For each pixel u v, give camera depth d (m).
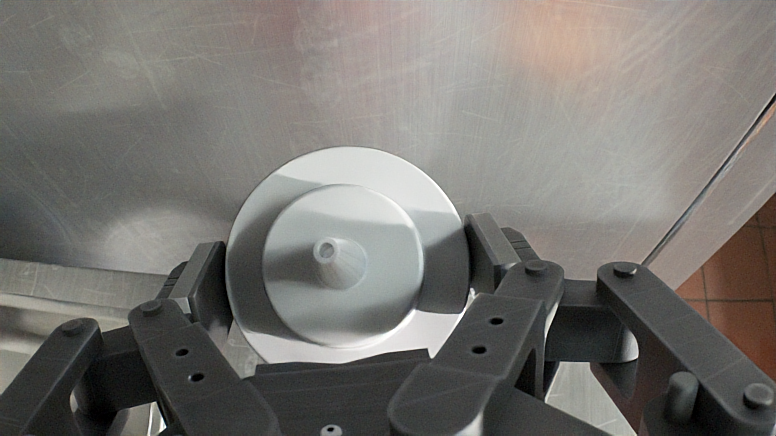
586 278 0.409
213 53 0.220
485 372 0.084
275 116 0.258
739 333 1.209
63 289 0.355
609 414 0.324
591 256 0.375
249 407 0.076
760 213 1.347
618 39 0.201
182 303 0.127
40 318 0.309
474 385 0.077
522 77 0.226
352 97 0.244
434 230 0.157
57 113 0.256
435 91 0.238
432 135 0.266
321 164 0.159
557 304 0.118
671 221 0.325
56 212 0.360
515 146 0.270
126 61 0.223
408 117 0.255
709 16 0.184
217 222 0.360
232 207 0.340
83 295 0.354
